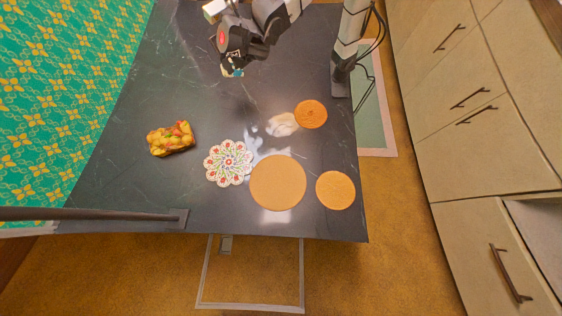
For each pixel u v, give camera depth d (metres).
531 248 0.808
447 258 1.106
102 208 0.644
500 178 0.865
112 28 0.795
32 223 0.596
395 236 1.225
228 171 0.666
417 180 1.351
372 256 1.187
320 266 1.172
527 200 0.839
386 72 1.710
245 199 0.638
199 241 1.242
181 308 1.124
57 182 0.635
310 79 0.821
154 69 0.860
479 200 0.939
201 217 0.622
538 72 0.785
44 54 0.608
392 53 1.785
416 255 1.188
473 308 0.999
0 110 0.536
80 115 0.683
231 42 0.422
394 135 1.483
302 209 0.621
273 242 1.226
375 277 1.149
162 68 0.862
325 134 0.721
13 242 1.289
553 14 0.767
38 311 1.163
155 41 0.921
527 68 0.813
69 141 0.656
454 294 1.125
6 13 0.555
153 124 0.757
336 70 0.756
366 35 1.880
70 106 0.658
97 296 1.167
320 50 0.880
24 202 0.578
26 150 0.574
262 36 0.443
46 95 0.607
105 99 0.759
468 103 1.001
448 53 1.137
